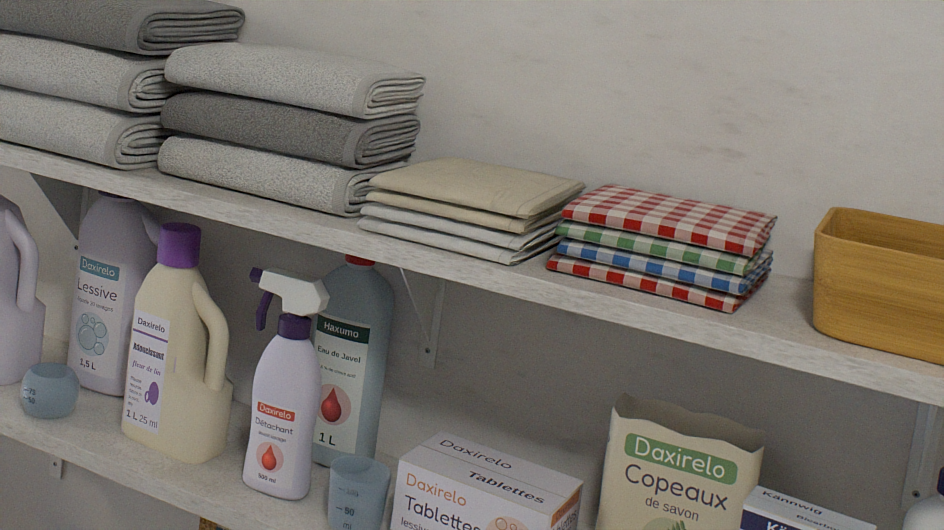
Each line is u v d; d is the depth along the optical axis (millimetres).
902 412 1114
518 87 1298
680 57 1208
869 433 1129
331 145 1182
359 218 1197
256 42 1471
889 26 1108
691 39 1201
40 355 1514
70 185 1594
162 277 1328
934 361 910
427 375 1366
